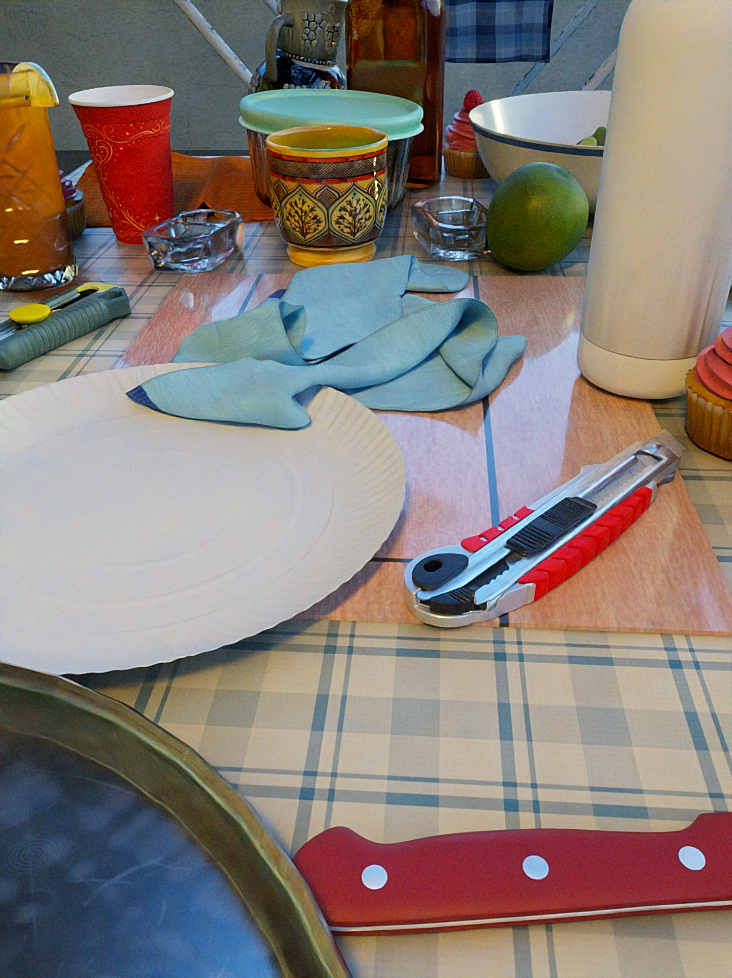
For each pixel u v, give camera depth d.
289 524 0.353
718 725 0.265
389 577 0.325
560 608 0.308
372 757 0.257
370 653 0.294
